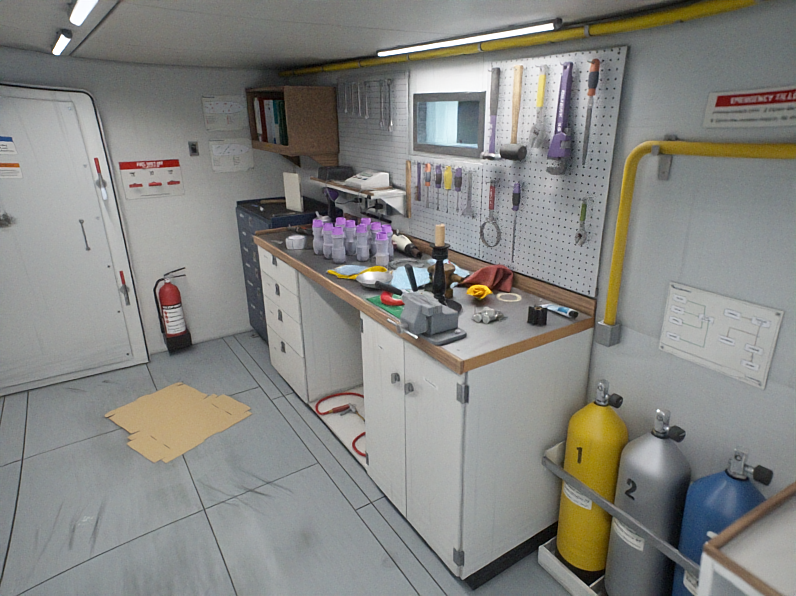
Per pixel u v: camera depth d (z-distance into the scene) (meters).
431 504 1.801
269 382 3.160
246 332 3.860
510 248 2.016
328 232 2.397
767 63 1.242
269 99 3.293
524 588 1.819
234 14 1.380
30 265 2.940
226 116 3.386
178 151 3.291
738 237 1.347
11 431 2.760
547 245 1.856
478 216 2.138
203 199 3.450
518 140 1.876
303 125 2.942
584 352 1.786
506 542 1.841
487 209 2.084
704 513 1.351
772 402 1.365
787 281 1.281
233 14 1.380
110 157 3.105
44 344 3.082
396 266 2.310
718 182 1.361
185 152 3.314
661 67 1.426
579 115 1.645
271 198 3.636
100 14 1.481
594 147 1.621
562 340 1.698
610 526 1.728
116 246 3.128
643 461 1.488
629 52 1.489
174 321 3.429
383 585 1.832
